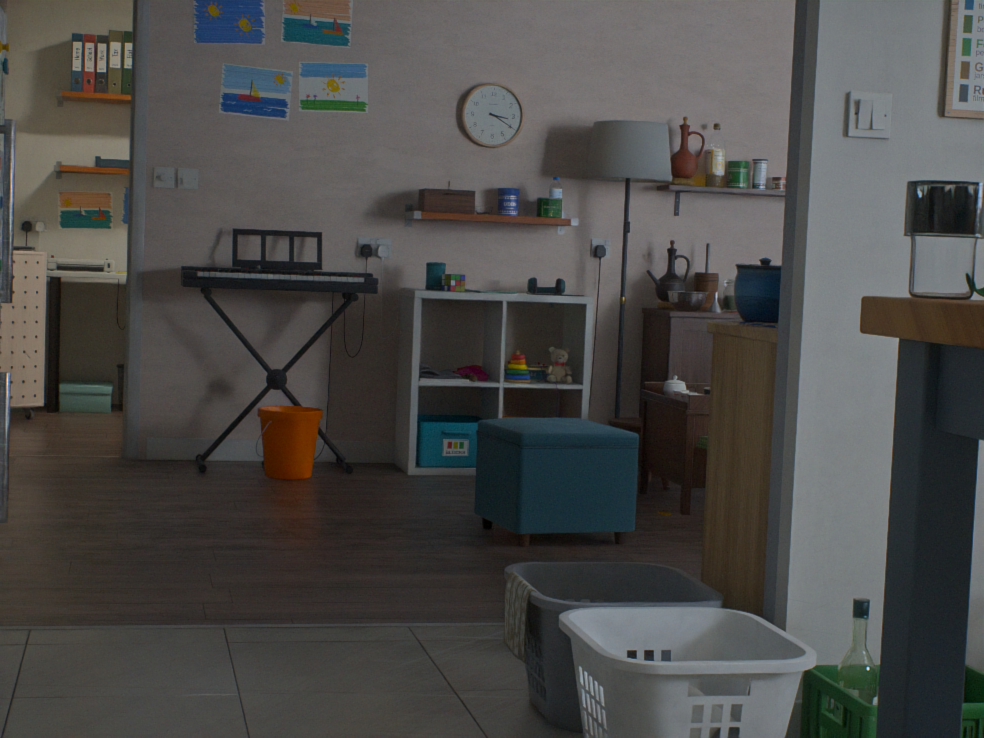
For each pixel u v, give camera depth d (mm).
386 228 7199
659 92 7409
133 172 6948
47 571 4607
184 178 6989
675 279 7310
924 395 1650
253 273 6862
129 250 7021
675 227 7474
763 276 3565
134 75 6927
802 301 3139
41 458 6961
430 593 4517
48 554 4855
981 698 3150
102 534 5221
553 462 5288
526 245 7336
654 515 6073
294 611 4225
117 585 4457
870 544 3201
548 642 3237
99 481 6364
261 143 7059
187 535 5264
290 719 3257
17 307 8256
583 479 5329
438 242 7252
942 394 1642
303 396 7181
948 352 1632
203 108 6997
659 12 7380
